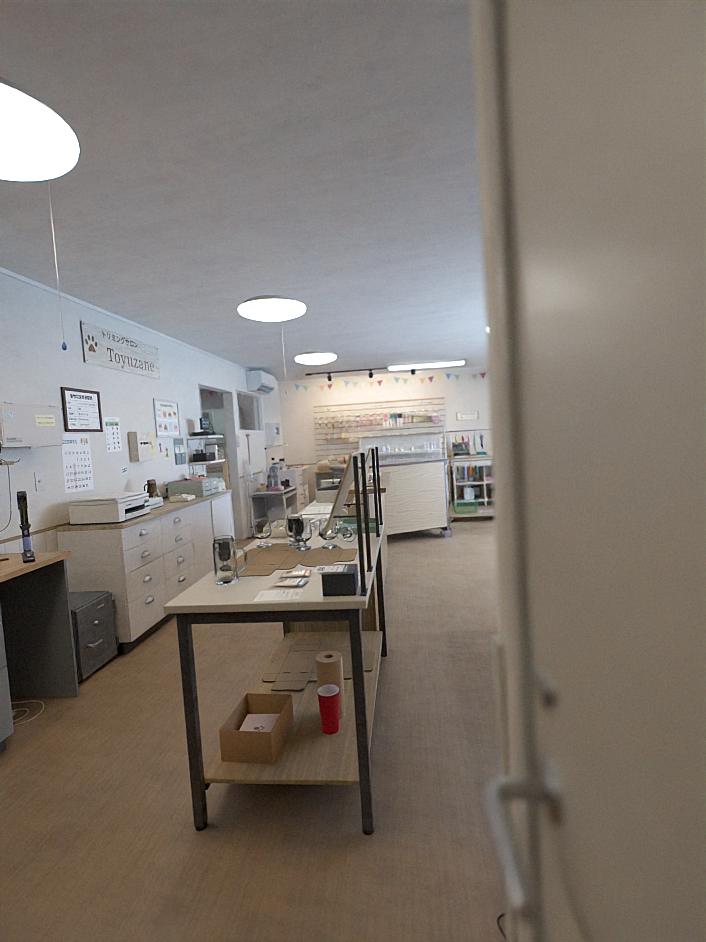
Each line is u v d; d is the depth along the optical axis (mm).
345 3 1254
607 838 303
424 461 5921
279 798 1812
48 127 1540
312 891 1432
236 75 1476
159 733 2274
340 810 1736
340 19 1301
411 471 5861
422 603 3781
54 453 3202
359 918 1343
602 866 315
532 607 462
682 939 219
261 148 1850
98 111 1594
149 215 2325
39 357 3117
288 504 7788
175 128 1703
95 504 3166
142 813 1780
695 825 203
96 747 2196
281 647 2734
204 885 1473
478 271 3457
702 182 175
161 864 1557
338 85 1544
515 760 567
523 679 485
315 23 1308
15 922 1393
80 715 2473
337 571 1616
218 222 2443
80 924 1375
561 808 400
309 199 2267
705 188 174
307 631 3043
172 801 1831
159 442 4581
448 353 7049
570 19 289
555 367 353
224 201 2236
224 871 1517
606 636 287
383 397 8951
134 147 1795
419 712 2312
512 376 467
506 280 462
